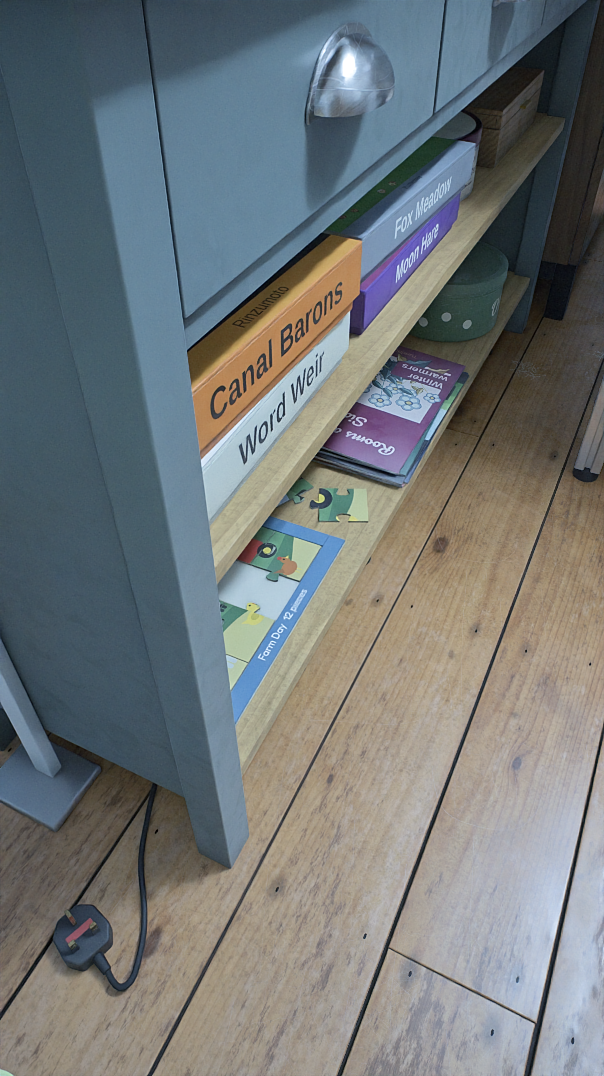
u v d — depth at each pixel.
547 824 0.784
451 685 0.909
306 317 0.556
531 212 1.356
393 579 1.034
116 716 0.655
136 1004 0.667
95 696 0.647
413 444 1.026
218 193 0.358
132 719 0.643
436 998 0.670
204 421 0.473
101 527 0.465
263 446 0.570
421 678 0.917
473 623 0.978
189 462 0.410
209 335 0.495
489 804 0.800
